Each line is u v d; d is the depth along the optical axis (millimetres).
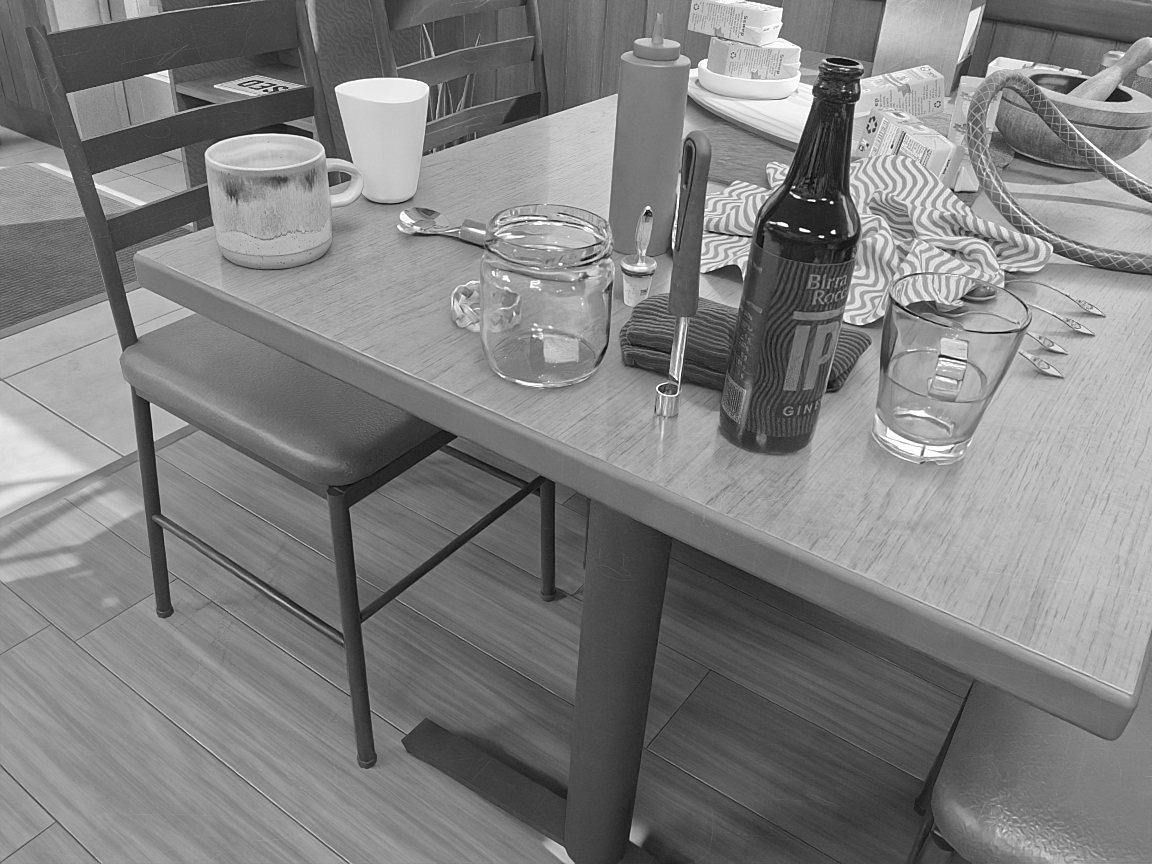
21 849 1129
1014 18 1436
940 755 1174
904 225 898
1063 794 693
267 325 709
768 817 1221
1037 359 690
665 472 561
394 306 722
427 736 1257
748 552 528
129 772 1227
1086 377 684
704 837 1193
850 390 651
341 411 1073
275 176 723
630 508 567
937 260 755
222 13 1195
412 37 2095
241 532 1633
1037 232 861
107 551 1575
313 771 1245
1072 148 1008
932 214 839
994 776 708
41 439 1829
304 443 1028
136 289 2382
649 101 750
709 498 542
